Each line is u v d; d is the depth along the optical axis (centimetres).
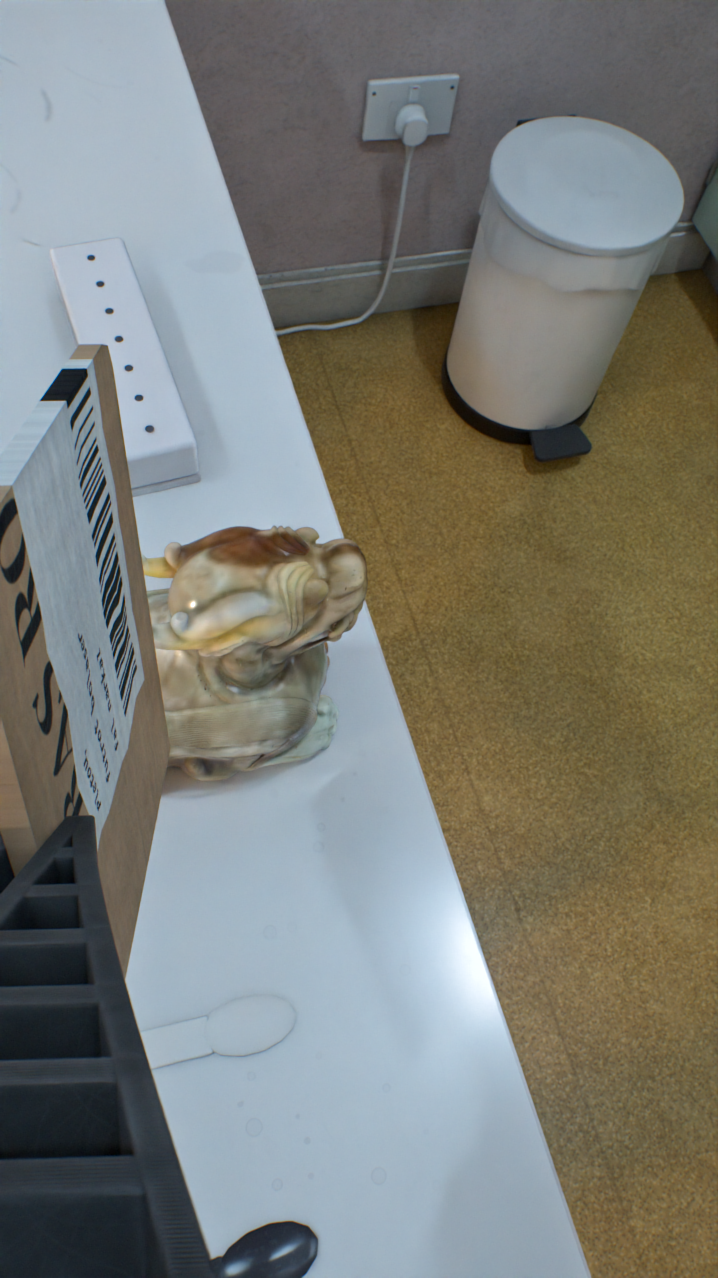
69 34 45.2
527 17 111.1
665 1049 99.4
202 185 41.4
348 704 30.8
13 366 35.7
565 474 133.5
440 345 142.3
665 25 117.3
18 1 46.0
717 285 153.9
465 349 127.6
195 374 36.4
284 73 108.5
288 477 34.7
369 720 30.6
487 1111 25.7
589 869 107.5
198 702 25.1
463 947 27.6
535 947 102.8
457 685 116.4
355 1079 25.7
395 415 135.1
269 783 29.3
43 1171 6.6
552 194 105.9
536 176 107.0
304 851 28.4
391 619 119.7
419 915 27.9
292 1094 25.4
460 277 142.5
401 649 117.9
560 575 125.5
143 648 19.8
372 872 28.3
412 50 110.6
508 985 100.7
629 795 112.2
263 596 22.3
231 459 34.8
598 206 105.5
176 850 28.0
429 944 27.5
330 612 23.5
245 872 27.9
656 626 123.5
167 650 24.7
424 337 142.7
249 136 114.0
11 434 34.2
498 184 107.7
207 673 24.6
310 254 132.3
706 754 115.7
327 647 30.7
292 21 103.6
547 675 118.4
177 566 23.6
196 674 24.7
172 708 25.1
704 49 122.0
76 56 44.5
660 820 111.1
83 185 40.6
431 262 139.1
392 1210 24.4
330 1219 24.1
